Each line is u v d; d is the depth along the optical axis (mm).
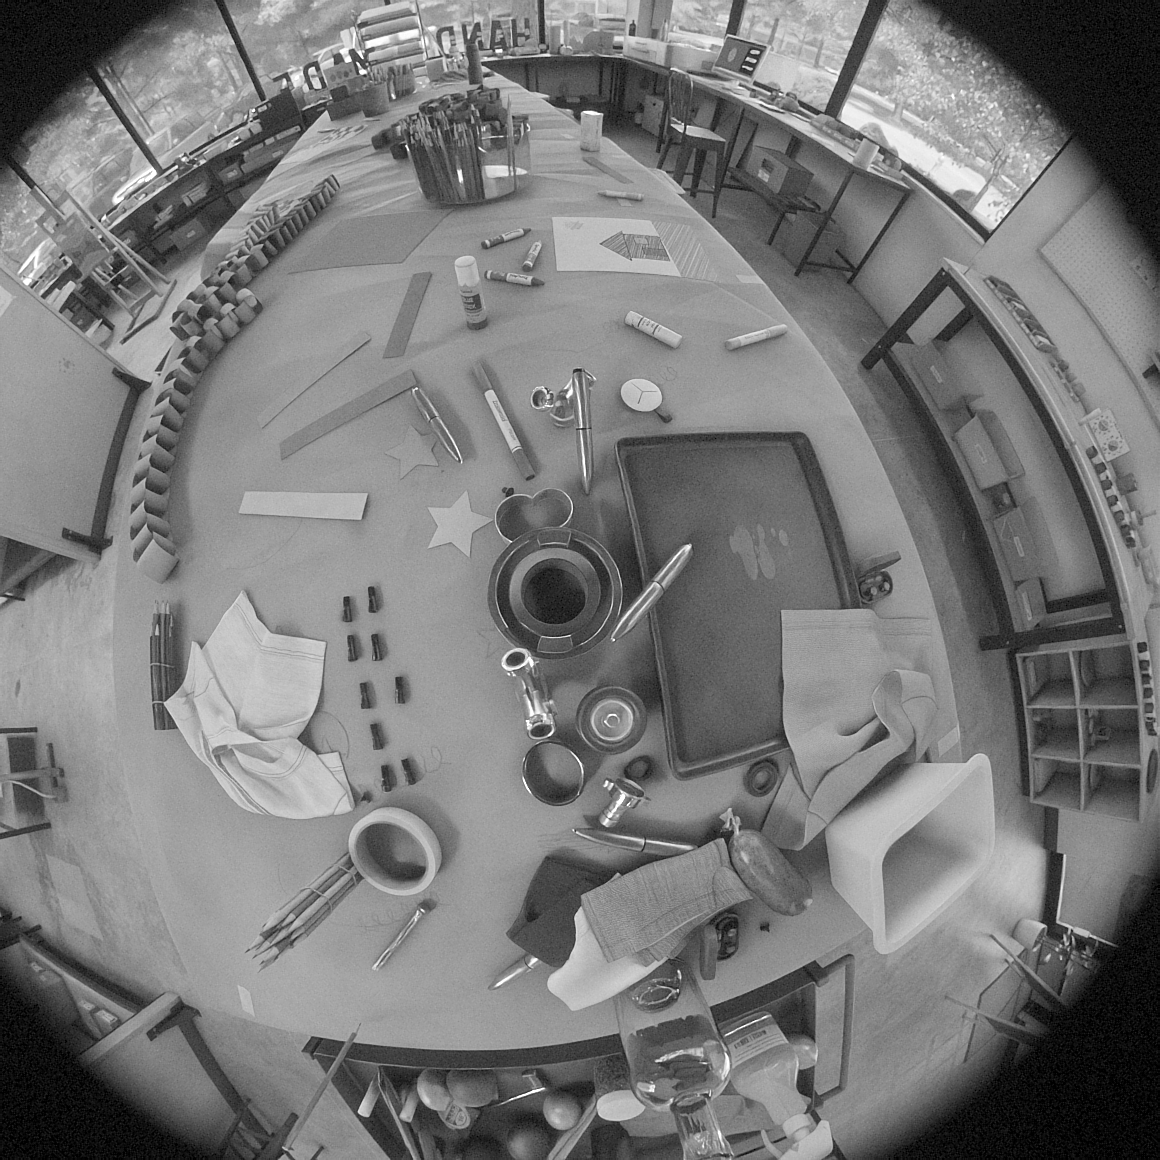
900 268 1354
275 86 6144
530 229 518
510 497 372
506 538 361
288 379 455
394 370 446
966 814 216
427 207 577
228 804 313
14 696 1128
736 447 403
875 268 1531
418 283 492
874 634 327
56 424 1023
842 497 392
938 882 196
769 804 312
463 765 332
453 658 357
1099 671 679
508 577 344
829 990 801
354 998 250
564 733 339
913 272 1282
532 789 315
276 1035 743
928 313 1326
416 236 540
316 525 394
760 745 324
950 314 1185
